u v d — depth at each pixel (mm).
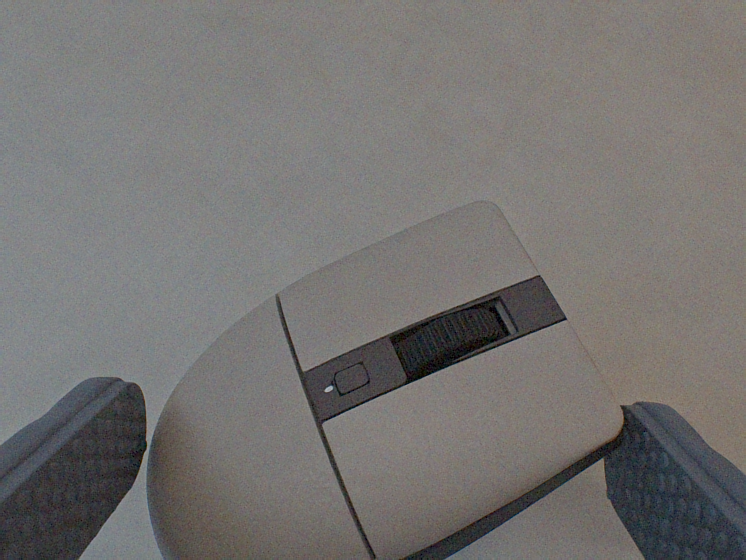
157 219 281
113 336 269
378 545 114
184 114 292
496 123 303
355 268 134
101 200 281
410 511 112
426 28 311
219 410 127
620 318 288
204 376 135
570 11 320
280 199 287
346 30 308
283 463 118
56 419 112
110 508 124
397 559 116
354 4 311
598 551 265
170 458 132
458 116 303
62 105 289
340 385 119
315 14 308
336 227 286
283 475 117
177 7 303
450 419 115
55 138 285
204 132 291
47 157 283
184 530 127
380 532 113
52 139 285
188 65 298
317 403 119
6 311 267
